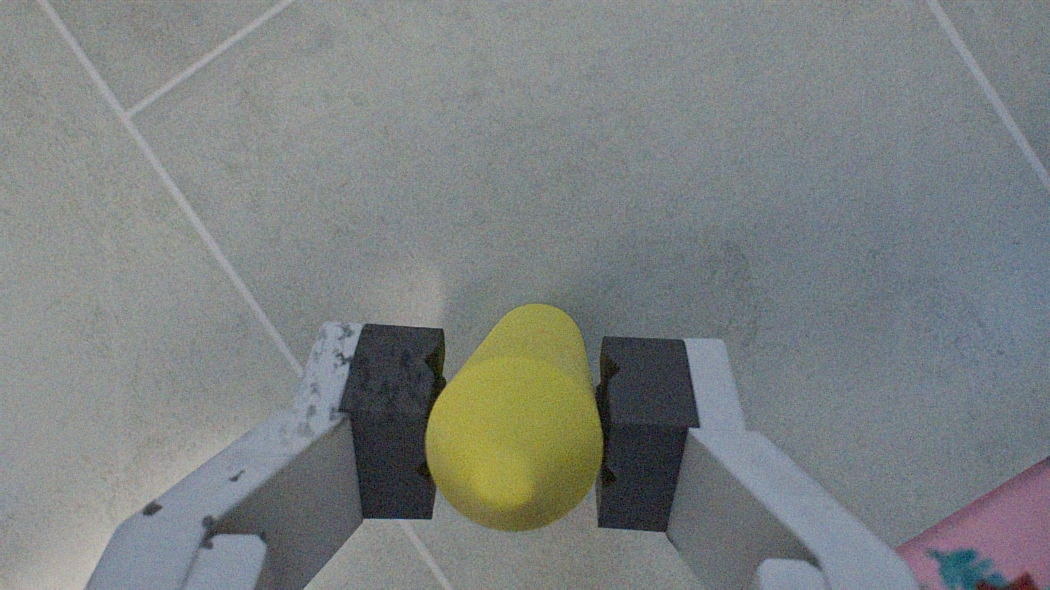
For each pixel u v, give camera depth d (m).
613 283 0.158
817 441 0.158
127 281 0.162
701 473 0.089
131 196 0.160
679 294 0.157
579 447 0.080
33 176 0.161
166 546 0.074
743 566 0.087
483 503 0.073
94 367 0.163
